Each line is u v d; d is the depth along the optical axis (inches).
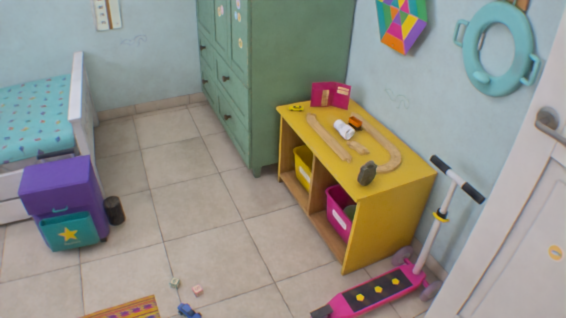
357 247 60.26
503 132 45.56
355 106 73.74
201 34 94.44
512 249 39.18
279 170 81.29
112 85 96.92
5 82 83.30
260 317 57.02
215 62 86.88
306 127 66.77
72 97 68.41
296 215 75.49
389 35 59.39
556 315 34.26
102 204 66.44
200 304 58.33
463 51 47.12
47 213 58.74
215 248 67.83
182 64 102.33
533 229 35.86
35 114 71.90
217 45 82.15
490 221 40.99
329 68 74.08
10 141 63.88
